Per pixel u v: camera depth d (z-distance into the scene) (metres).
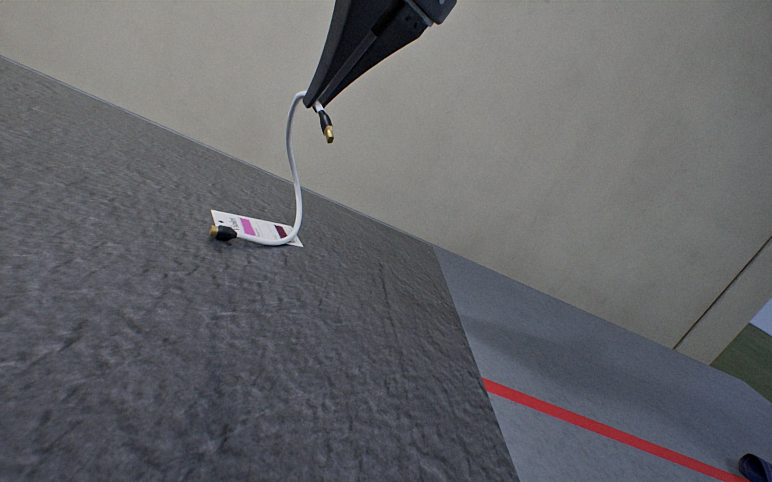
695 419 0.542
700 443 0.481
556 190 0.801
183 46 0.678
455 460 0.275
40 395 0.192
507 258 0.856
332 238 0.535
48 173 0.369
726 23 0.694
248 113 0.723
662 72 0.722
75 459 0.175
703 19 0.690
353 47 0.327
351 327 0.364
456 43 0.691
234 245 0.403
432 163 0.771
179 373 0.238
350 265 0.484
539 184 0.795
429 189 0.791
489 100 0.730
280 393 0.259
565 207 0.815
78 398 0.199
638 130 0.760
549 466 0.317
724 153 0.783
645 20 0.688
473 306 0.549
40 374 0.201
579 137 0.761
